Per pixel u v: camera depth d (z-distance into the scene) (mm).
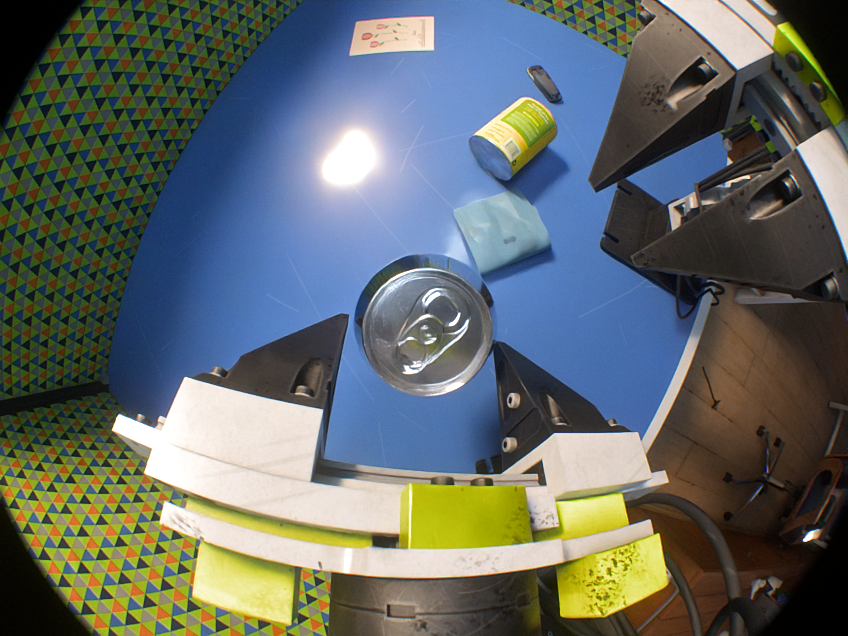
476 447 424
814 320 1037
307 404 81
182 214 441
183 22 254
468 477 91
